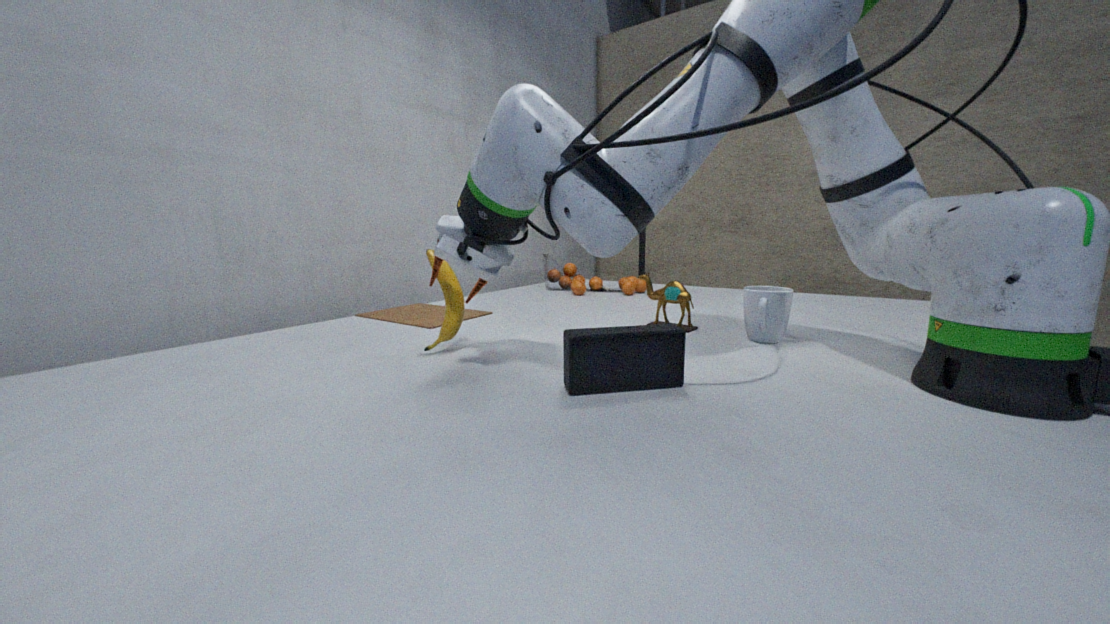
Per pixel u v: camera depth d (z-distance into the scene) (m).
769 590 0.241
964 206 0.510
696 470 0.363
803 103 0.351
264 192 1.005
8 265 0.701
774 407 0.490
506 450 0.401
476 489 0.340
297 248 1.076
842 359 0.668
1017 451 0.387
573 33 2.064
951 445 0.399
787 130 1.814
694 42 0.437
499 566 0.261
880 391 0.535
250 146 0.975
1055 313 0.441
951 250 0.504
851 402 0.502
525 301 1.281
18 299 0.712
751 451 0.393
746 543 0.278
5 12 0.680
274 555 0.272
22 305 0.716
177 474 0.367
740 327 0.899
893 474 0.353
